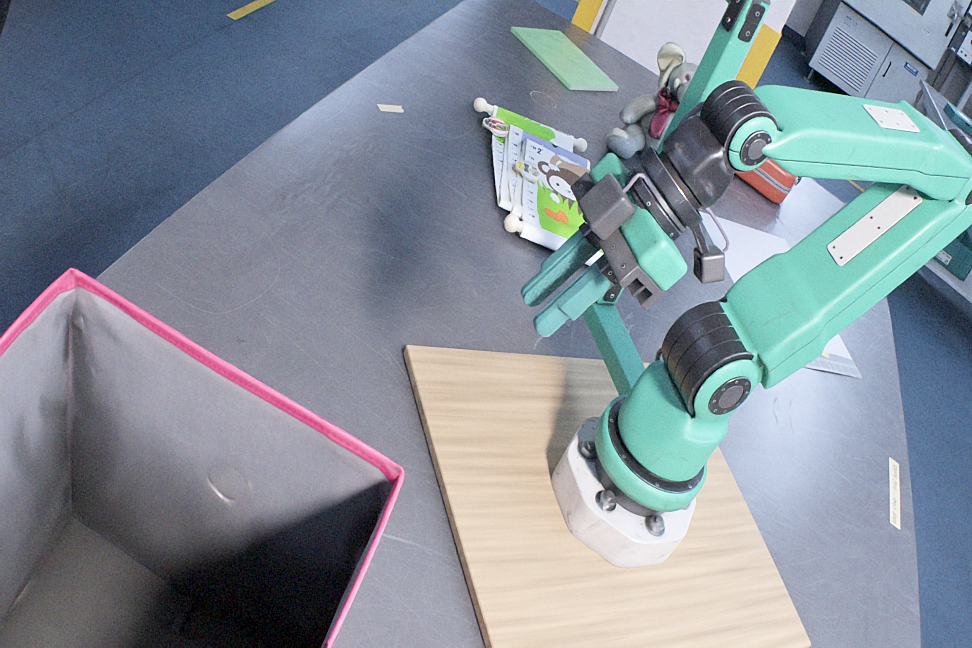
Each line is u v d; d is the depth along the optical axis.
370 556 0.486
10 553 0.572
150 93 2.713
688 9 2.065
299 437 0.555
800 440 1.253
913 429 3.210
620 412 0.914
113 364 0.569
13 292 1.903
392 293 1.113
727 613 0.925
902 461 1.338
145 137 2.539
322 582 0.625
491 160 1.458
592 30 2.182
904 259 0.783
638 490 0.877
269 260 1.062
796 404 1.319
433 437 0.946
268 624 0.676
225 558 0.644
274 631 0.679
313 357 0.979
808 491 1.172
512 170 1.441
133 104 2.633
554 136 1.568
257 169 1.182
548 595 0.853
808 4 6.871
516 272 1.256
